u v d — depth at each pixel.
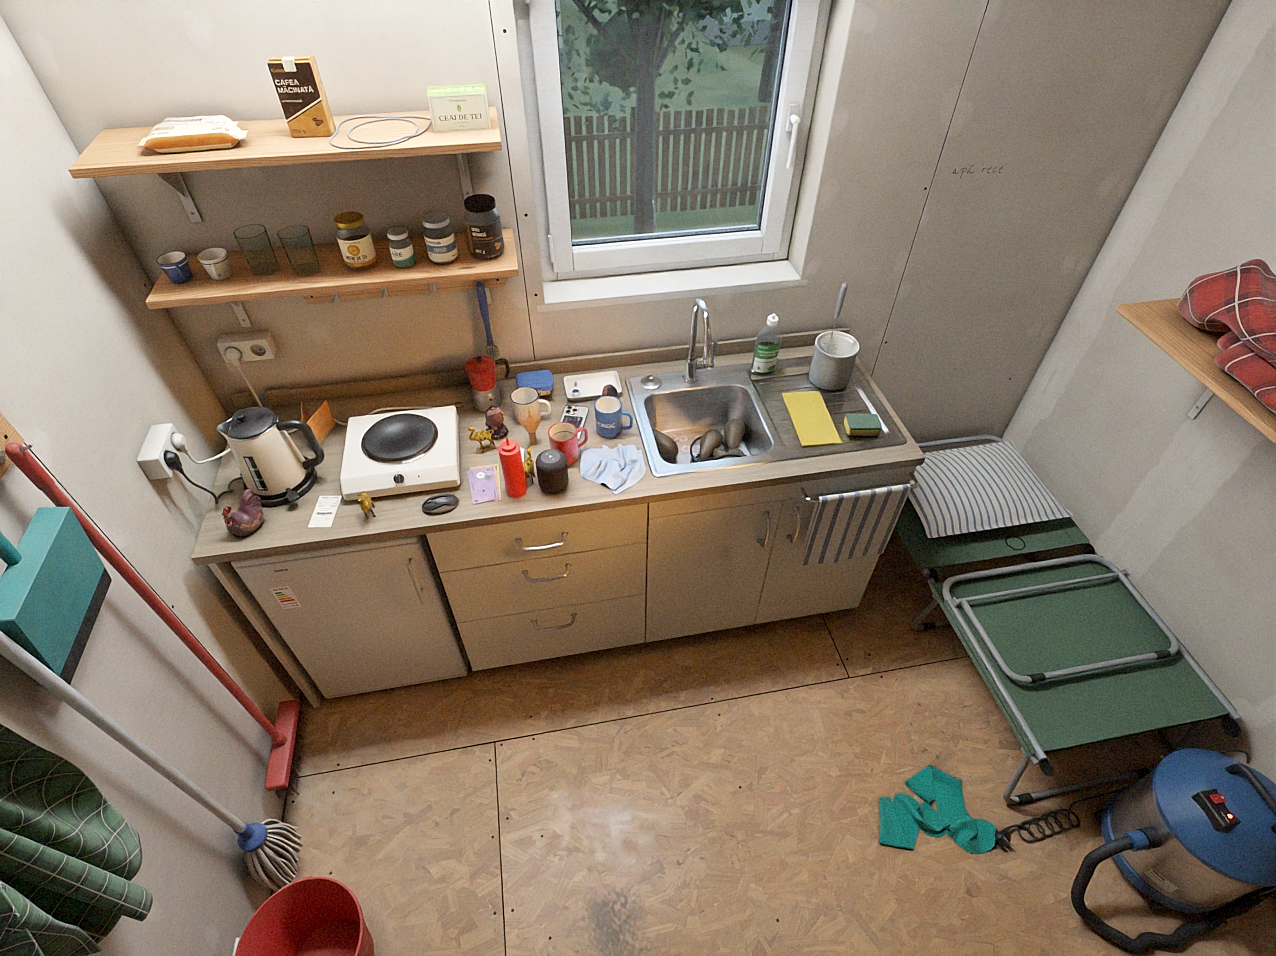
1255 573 1.936
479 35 1.537
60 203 1.465
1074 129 1.971
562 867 2.034
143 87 1.489
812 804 2.162
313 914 1.878
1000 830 2.113
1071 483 2.567
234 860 1.804
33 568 1.150
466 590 2.023
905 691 2.425
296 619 2.009
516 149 1.724
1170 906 1.926
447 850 2.063
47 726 1.230
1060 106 1.913
